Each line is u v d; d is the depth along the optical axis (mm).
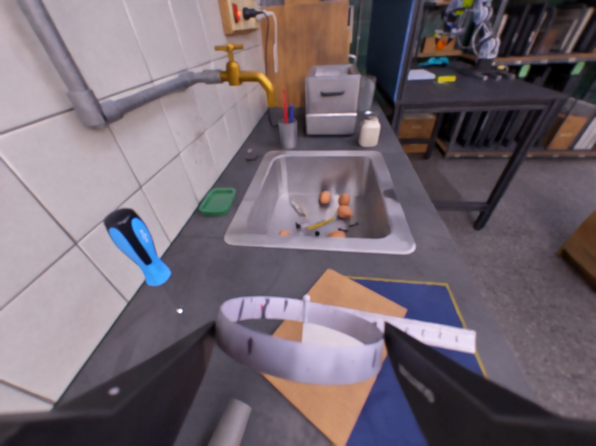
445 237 515
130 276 438
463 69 1666
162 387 77
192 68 614
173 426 83
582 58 1938
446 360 81
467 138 2540
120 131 406
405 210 594
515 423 52
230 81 541
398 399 302
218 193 698
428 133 2631
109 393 66
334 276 448
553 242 1599
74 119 332
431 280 434
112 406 62
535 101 1191
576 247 1380
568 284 1355
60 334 324
